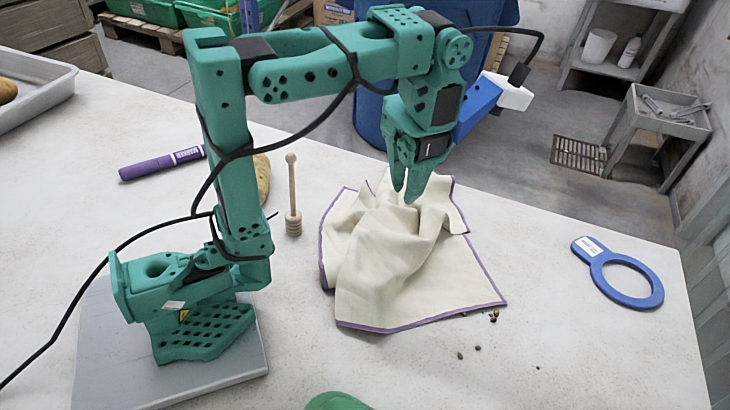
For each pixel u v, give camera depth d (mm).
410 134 350
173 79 2519
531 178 2085
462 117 357
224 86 253
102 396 344
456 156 2172
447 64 307
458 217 542
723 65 1965
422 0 1604
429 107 330
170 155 567
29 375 365
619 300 464
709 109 1954
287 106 2399
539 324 440
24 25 1076
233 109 265
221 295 391
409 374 390
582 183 2086
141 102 687
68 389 359
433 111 332
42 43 1127
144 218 505
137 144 607
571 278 488
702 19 2386
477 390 384
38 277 435
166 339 367
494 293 461
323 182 577
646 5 2340
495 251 509
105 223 494
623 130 2487
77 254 459
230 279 377
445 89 323
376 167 611
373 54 284
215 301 393
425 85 328
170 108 681
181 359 371
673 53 2653
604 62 2747
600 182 2103
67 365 373
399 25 294
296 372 383
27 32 1087
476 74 1968
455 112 343
